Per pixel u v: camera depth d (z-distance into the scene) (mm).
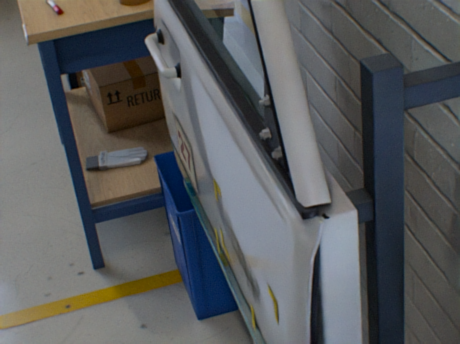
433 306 1798
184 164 2139
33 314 2943
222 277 2774
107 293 2991
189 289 2860
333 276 1329
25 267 3156
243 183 1555
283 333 1469
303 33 2210
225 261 1913
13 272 3140
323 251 1300
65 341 2824
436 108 1559
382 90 1348
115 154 3217
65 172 3643
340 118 2088
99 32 2720
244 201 1567
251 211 1530
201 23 1866
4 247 3266
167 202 2878
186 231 2650
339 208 1287
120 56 2778
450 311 1718
